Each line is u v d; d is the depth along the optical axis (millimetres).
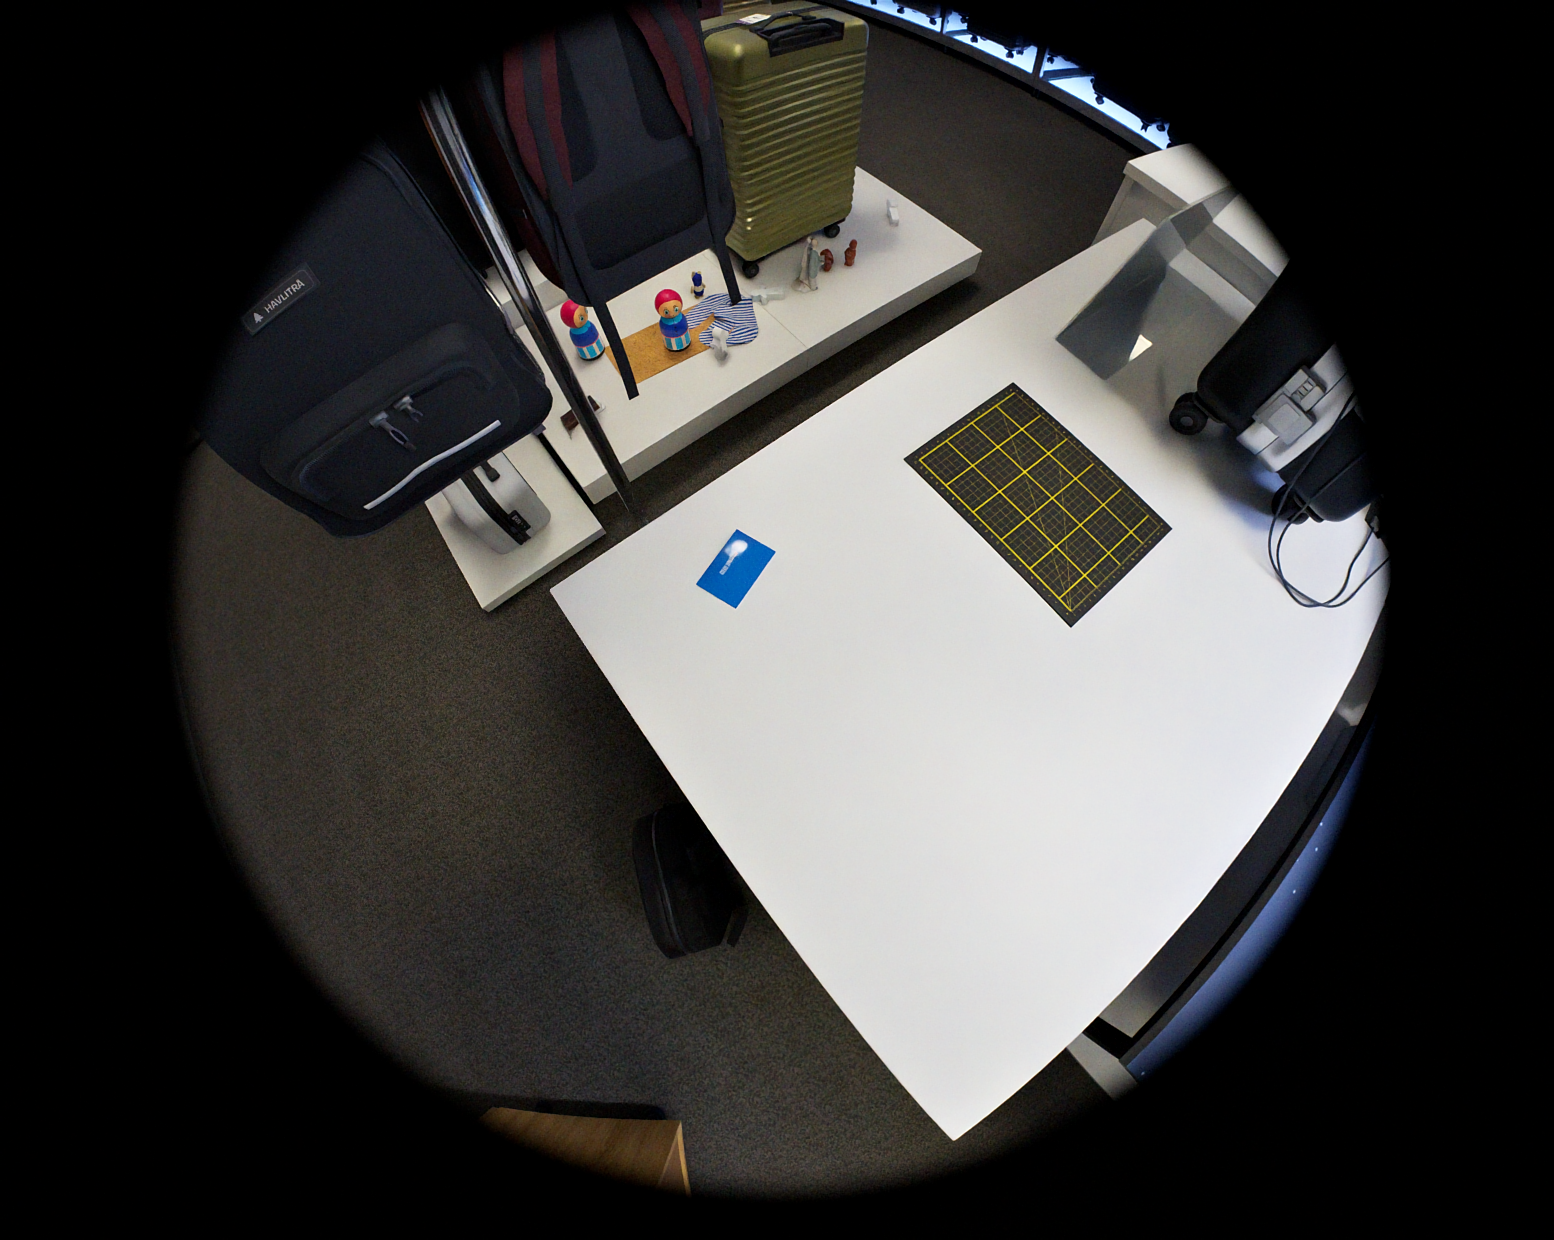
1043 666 605
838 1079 1160
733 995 1235
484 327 439
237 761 1433
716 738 585
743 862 541
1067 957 498
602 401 1640
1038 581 639
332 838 1362
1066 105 2639
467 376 439
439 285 380
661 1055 1185
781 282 1809
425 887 1323
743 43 1125
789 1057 1181
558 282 671
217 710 1490
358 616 1598
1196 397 657
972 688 599
